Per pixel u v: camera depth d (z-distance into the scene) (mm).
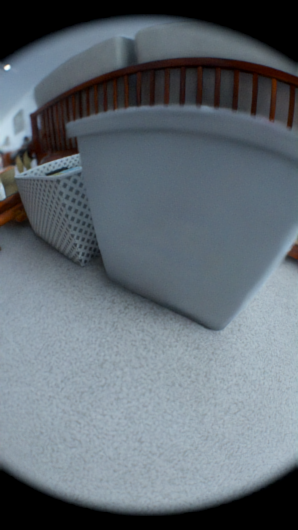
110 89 434
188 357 291
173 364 282
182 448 157
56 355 280
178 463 133
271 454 97
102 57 285
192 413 208
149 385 252
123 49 246
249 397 214
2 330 297
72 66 334
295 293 391
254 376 244
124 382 255
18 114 3024
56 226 409
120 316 359
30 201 432
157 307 377
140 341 317
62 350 290
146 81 363
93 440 164
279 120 264
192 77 291
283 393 199
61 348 293
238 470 94
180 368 275
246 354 283
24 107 2736
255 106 255
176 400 230
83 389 237
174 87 351
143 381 258
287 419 149
